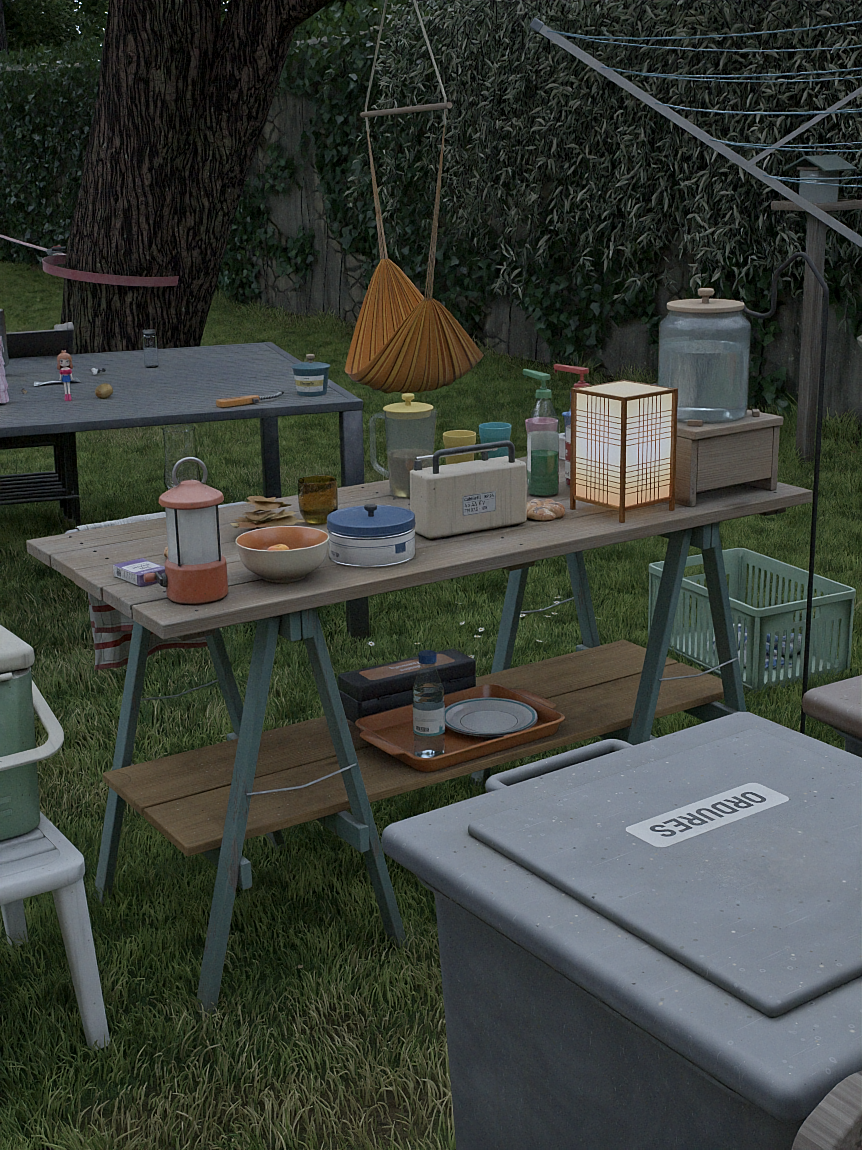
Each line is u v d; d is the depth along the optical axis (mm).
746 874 1300
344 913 3067
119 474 6827
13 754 2555
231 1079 2551
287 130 12161
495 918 1292
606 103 8459
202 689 4266
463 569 2773
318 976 2879
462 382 8972
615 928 1242
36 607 5063
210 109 7942
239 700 3222
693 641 4428
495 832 1385
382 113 6623
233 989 2841
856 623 4704
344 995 2755
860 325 7577
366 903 3105
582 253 9090
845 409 7813
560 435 3584
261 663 2648
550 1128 1340
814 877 1293
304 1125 2394
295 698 4140
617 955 1202
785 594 4557
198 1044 2628
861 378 7691
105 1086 2563
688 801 1439
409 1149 2347
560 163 9400
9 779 2617
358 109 11212
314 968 2881
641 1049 1200
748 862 1320
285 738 3201
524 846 1357
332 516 2805
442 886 1354
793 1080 1045
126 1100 2511
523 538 2918
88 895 3157
